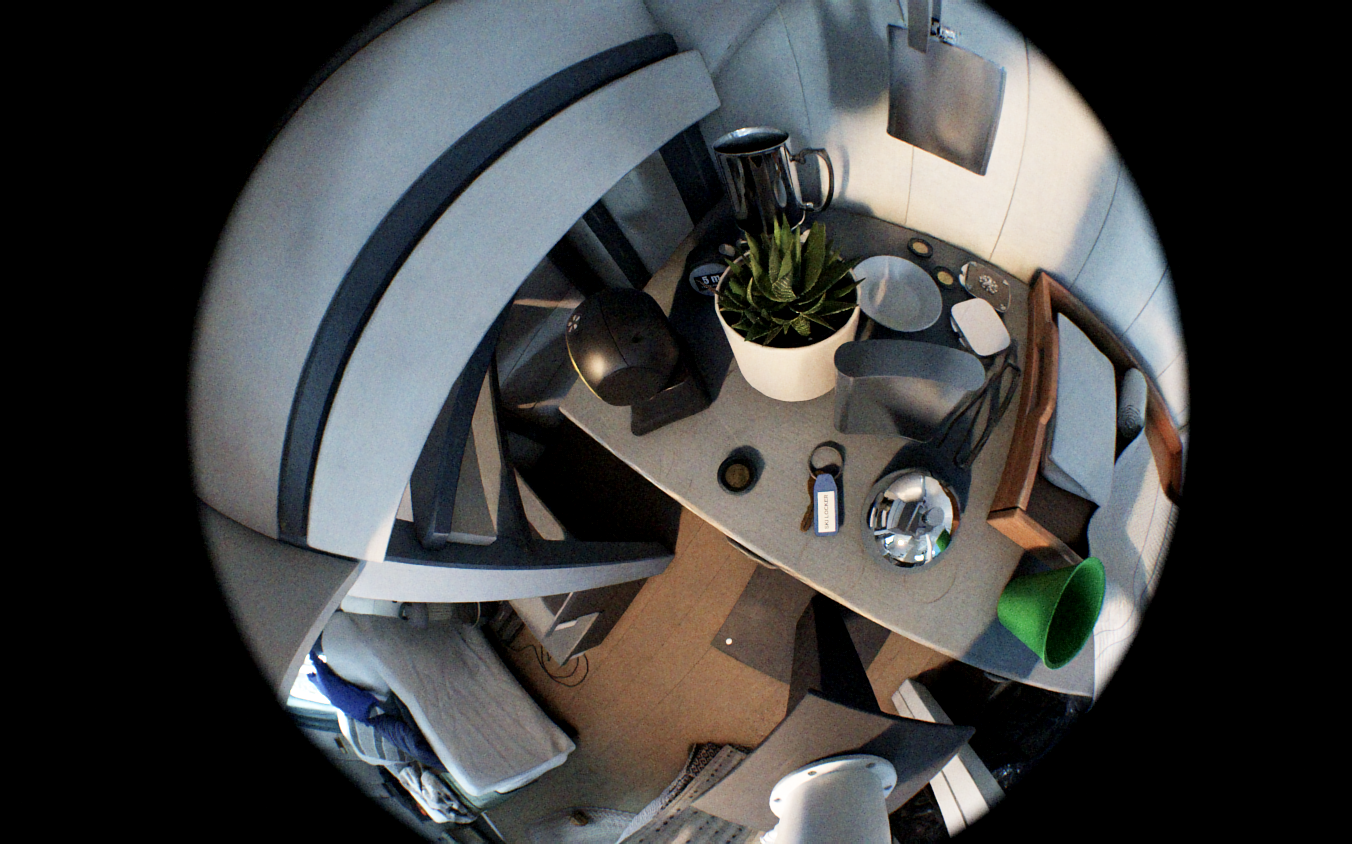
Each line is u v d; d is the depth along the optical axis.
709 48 0.190
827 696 0.169
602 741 0.771
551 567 0.498
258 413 0.067
